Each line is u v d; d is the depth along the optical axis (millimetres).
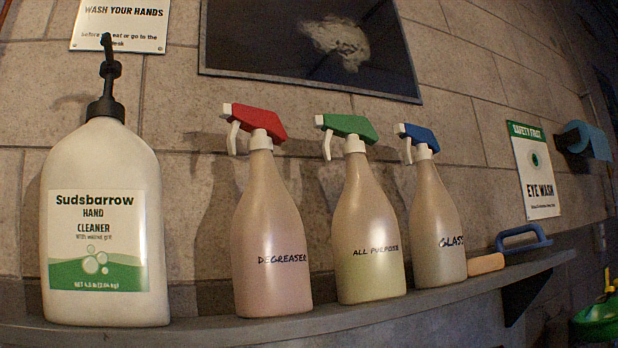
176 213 574
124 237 386
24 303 426
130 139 431
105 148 409
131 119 580
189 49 659
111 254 376
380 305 462
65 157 387
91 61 572
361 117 629
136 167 415
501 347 608
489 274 646
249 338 383
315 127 620
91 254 367
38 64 525
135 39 614
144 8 637
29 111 502
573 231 1094
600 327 661
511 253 775
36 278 448
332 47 792
